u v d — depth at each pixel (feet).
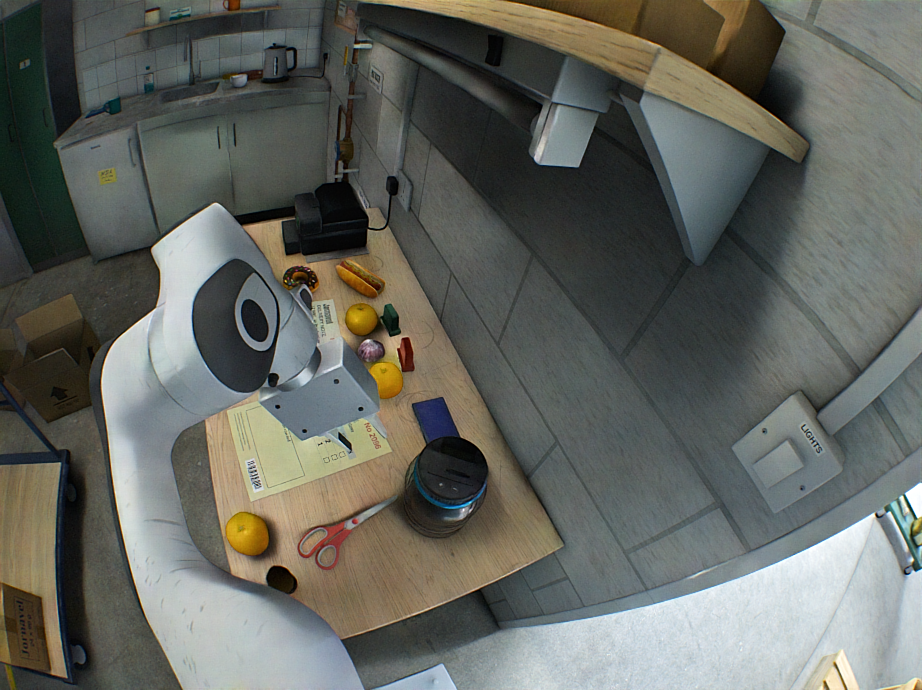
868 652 3.200
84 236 5.088
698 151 0.733
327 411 1.393
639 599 1.697
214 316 0.718
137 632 2.475
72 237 5.252
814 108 0.672
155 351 0.680
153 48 4.647
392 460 2.439
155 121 4.708
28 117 2.972
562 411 2.085
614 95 0.716
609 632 3.848
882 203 0.583
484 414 2.824
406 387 2.833
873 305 0.673
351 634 1.668
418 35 1.146
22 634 1.126
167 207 5.982
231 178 6.486
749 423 1.112
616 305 1.599
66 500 2.845
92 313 5.006
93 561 2.752
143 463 0.711
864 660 3.096
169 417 0.745
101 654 2.033
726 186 0.889
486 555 2.148
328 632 0.581
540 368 2.193
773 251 0.938
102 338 4.783
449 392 2.886
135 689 1.968
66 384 3.509
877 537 5.171
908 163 0.474
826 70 0.586
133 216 5.567
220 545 3.597
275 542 1.900
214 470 2.062
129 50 4.320
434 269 3.240
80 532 2.887
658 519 1.554
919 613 3.524
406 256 3.797
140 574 0.515
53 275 5.201
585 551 2.099
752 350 1.072
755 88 0.729
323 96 6.136
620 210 1.458
